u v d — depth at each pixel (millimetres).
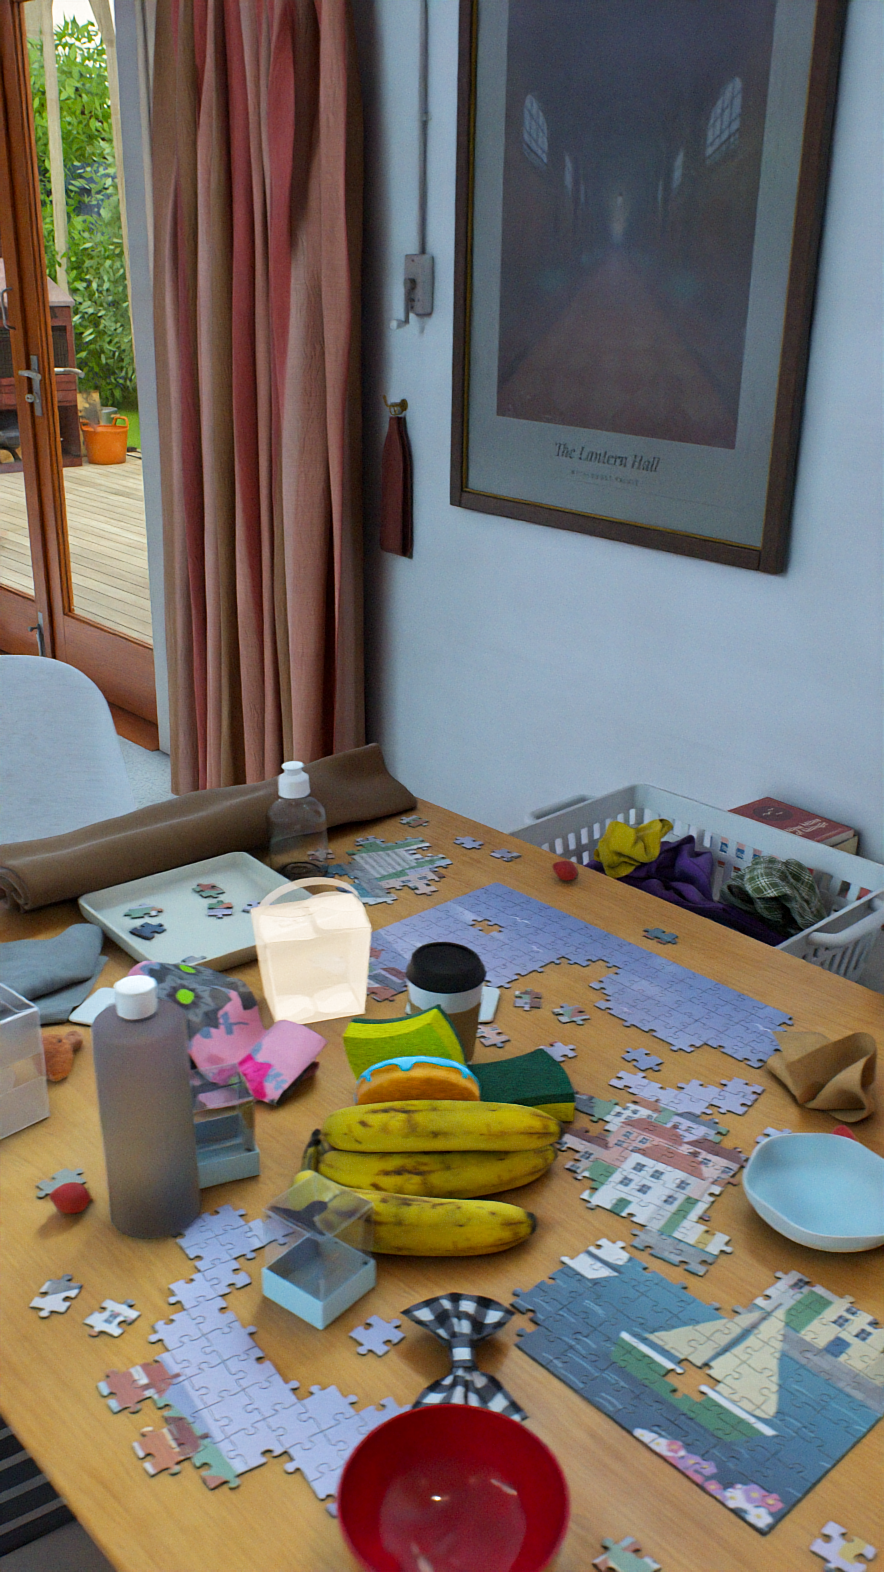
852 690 2254
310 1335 895
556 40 2376
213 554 3294
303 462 2920
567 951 1381
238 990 1210
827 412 2171
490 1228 955
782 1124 1119
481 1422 763
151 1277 943
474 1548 737
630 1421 832
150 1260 958
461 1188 1002
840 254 2094
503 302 2607
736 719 2444
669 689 2543
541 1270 955
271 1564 741
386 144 2766
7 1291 928
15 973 1294
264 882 1508
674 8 2191
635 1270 954
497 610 2838
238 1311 914
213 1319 904
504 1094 1102
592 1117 1120
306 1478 792
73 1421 828
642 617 2552
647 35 2239
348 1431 822
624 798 2161
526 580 2755
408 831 1659
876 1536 764
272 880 1499
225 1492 783
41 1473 1118
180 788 3653
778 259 2156
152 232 3490
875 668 2213
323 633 3071
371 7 2710
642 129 2288
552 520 2621
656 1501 782
